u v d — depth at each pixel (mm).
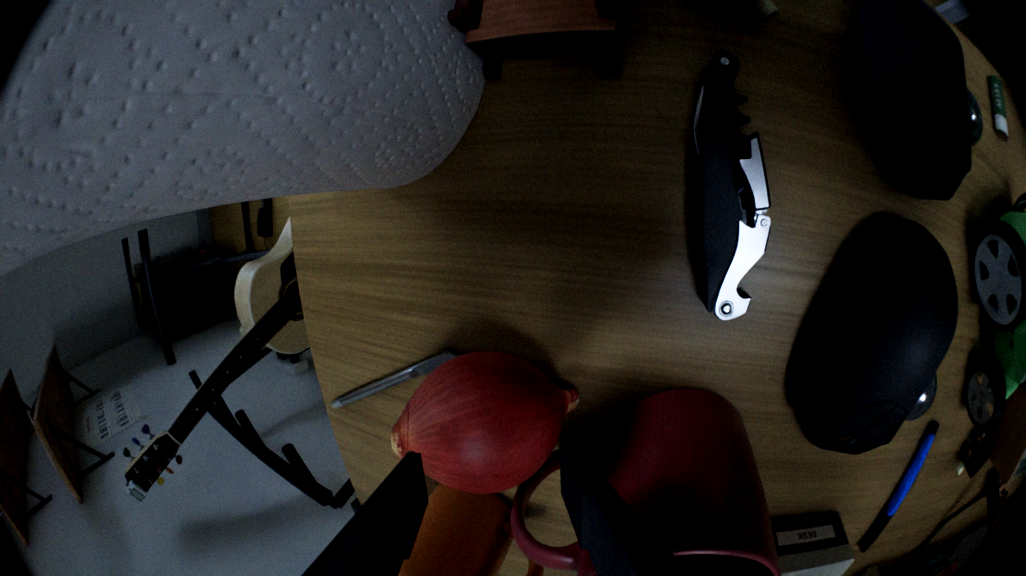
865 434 89
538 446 137
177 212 73
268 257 712
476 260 179
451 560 169
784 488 147
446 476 133
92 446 417
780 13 81
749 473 100
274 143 76
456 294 190
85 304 826
